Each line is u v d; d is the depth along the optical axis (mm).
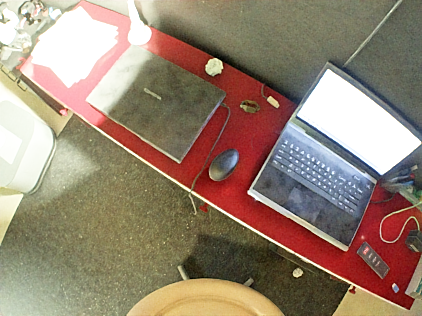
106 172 1499
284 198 735
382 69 519
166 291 920
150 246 1405
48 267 1329
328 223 720
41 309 1244
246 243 1429
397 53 448
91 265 1356
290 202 732
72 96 817
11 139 1210
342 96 631
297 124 786
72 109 806
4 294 1235
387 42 445
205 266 1389
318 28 547
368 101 594
